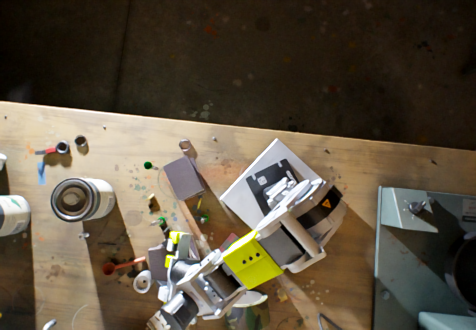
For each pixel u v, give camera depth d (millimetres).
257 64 1758
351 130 1713
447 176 782
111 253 759
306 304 745
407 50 1768
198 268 474
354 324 740
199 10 1797
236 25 1786
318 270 755
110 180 780
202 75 1750
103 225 767
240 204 757
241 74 1751
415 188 778
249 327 633
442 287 738
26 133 795
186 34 1779
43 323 740
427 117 1721
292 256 383
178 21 1789
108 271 748
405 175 782
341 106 1729
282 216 368
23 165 785
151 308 744
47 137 793
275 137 794
